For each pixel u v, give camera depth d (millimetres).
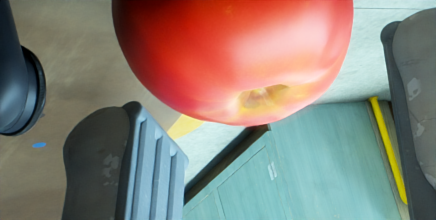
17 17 250
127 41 203
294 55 201
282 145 3011
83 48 281
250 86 205
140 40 198
